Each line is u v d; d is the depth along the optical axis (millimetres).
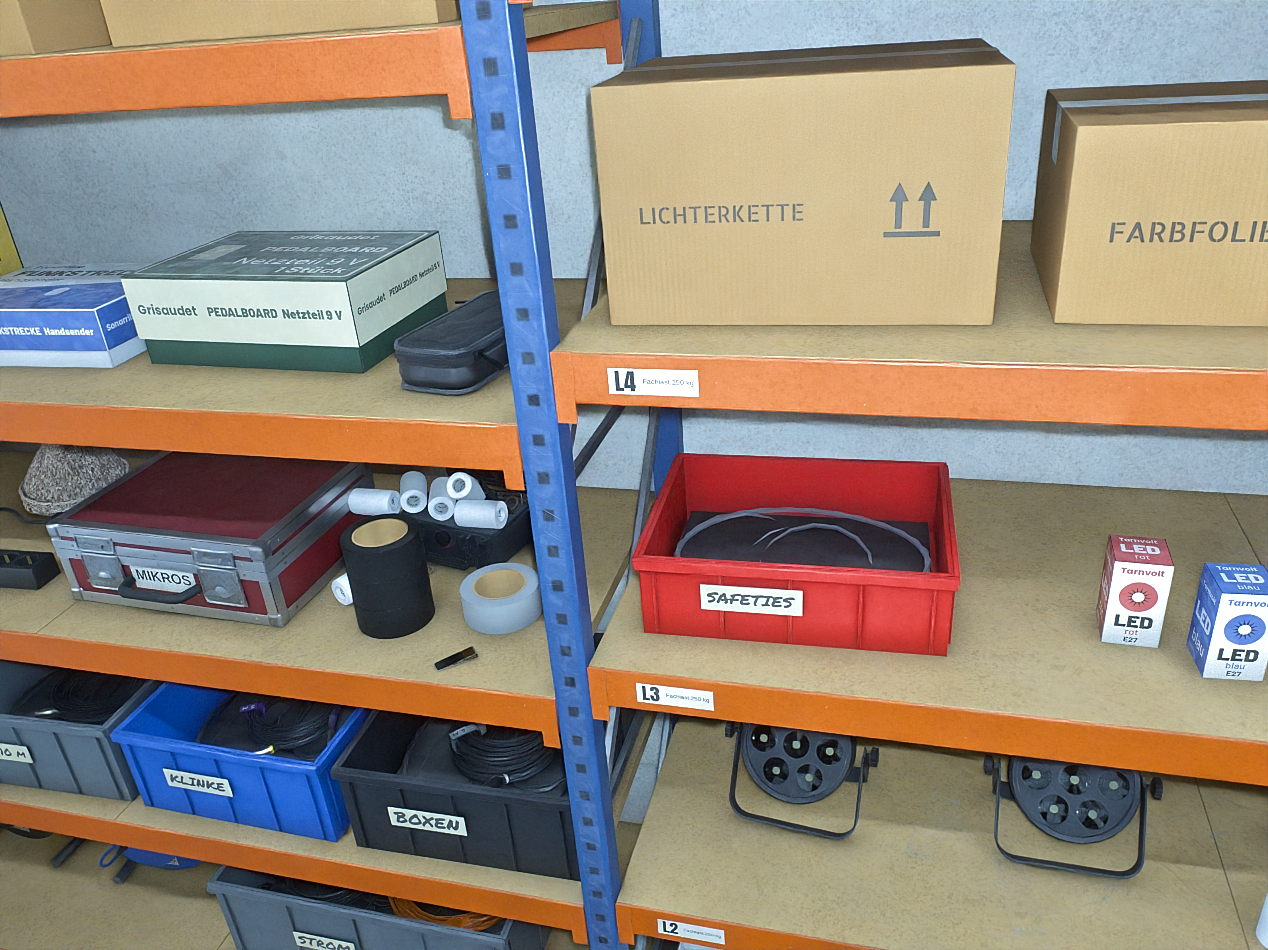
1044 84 1363
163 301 1357
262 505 1558
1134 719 1110
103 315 1389
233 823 1689
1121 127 940
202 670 1468
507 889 1525
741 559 1414
